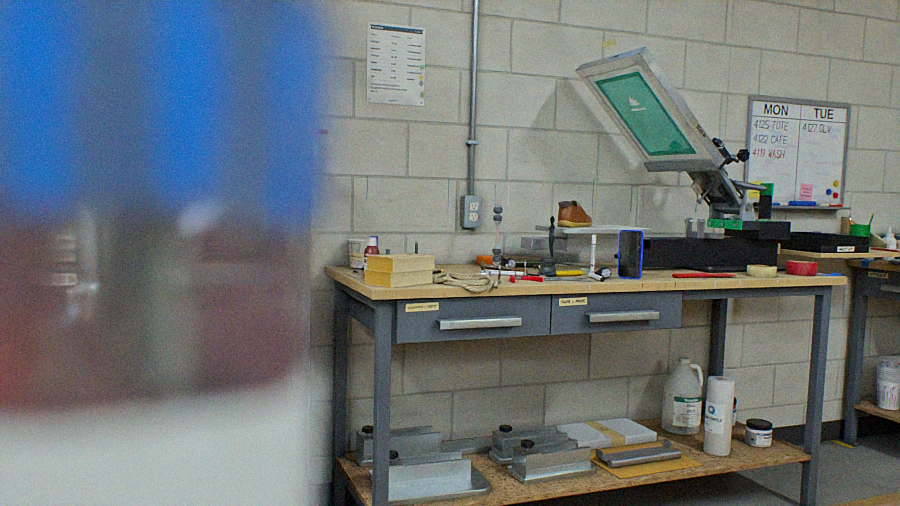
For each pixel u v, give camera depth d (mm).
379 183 2654
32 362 162
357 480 2423
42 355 165
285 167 149
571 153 2931
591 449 2757
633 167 3044
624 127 2872
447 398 2837
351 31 2563
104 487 131
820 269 3484
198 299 138
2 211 122
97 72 122
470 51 2732
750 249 2907
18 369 160
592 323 2337
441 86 2704
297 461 169
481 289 2139
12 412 128
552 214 2928
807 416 2788
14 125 119
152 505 136
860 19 3421
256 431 151
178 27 126
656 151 2834
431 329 2137
